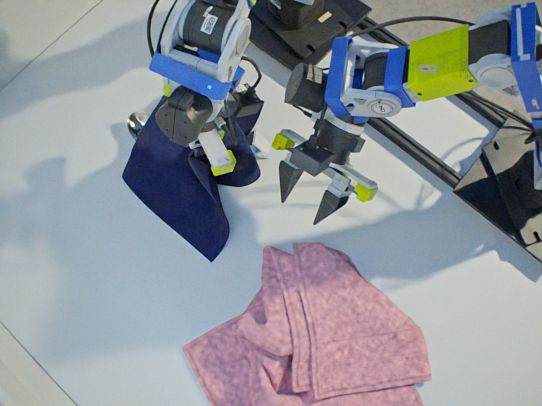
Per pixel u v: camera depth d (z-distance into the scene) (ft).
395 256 2.858
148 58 3.262
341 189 2.520
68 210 2.948
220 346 2.700
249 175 2.929
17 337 2.722
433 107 3.145
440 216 2.928
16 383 0.355
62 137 3.093
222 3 2.085
